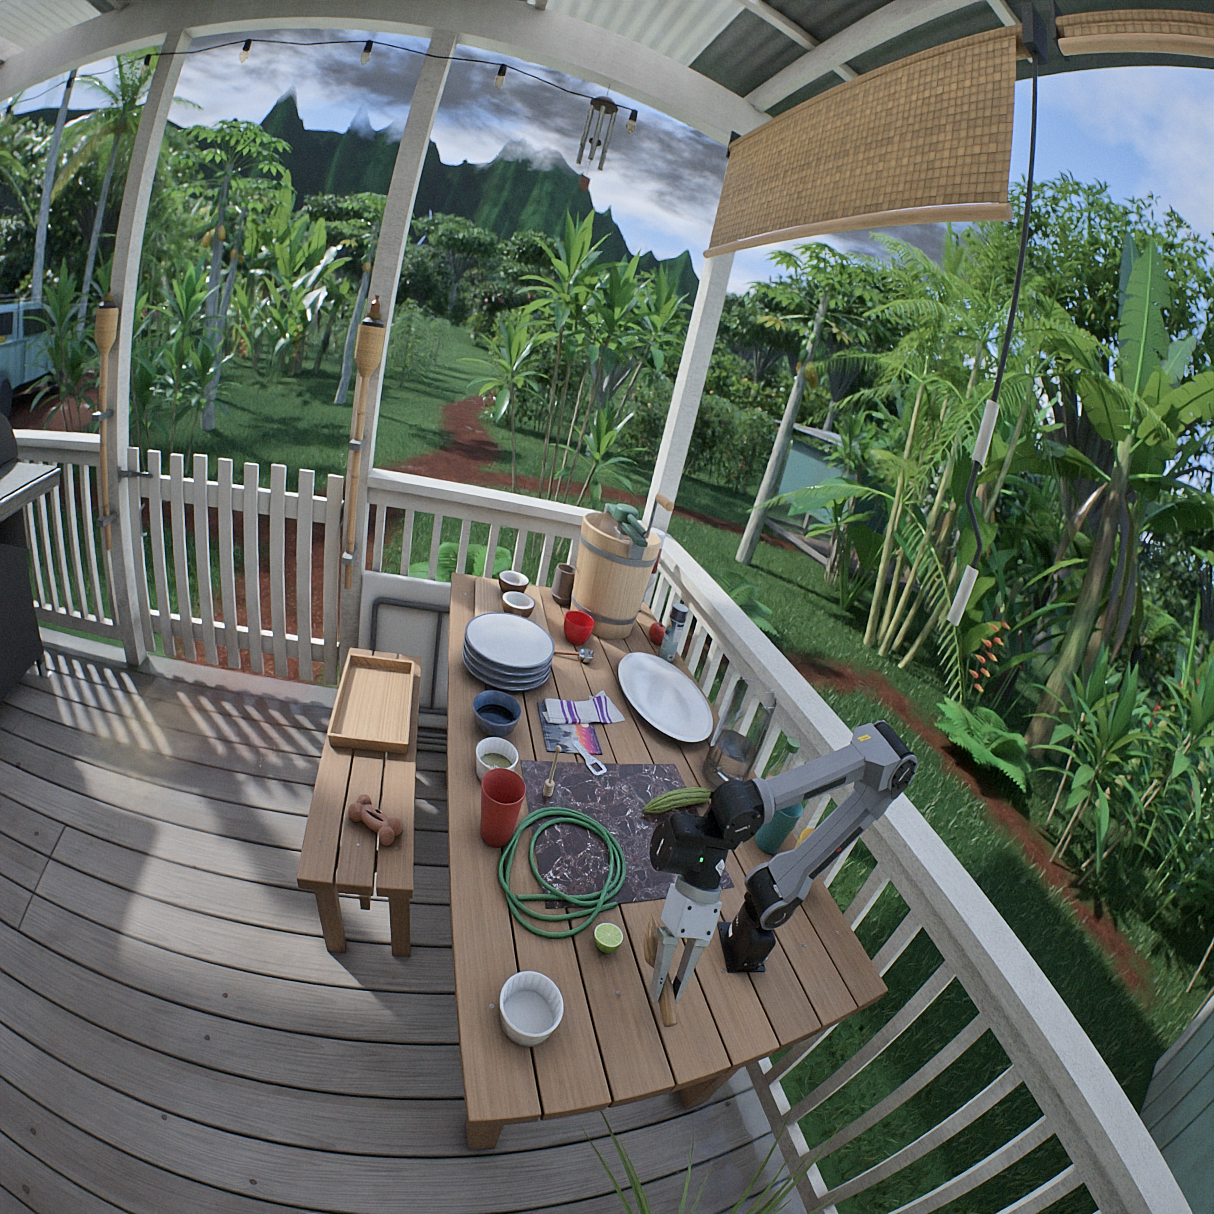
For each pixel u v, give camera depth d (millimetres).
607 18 1333
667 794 1009
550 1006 591
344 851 1009
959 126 597
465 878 746
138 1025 654
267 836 1367
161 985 784
